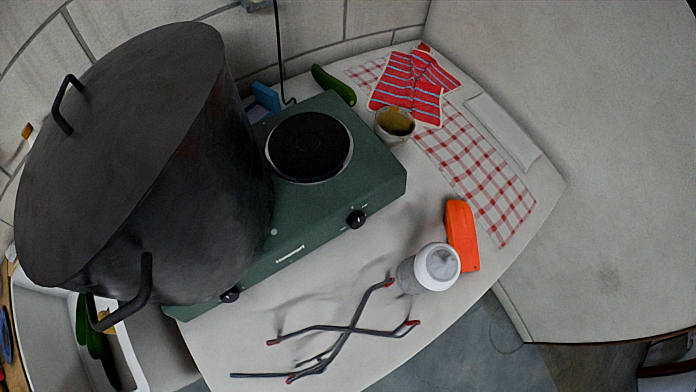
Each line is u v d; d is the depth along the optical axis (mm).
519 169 527
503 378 907
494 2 436
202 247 206
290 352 372
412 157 529
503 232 456
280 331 387
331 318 398
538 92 493
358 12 560
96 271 113
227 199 217
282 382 349
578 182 488
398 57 681
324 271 431
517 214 473
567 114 438
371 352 374
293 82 626
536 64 449
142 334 297
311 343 380
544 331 815
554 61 393
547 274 728
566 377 829
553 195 499
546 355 924
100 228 106
